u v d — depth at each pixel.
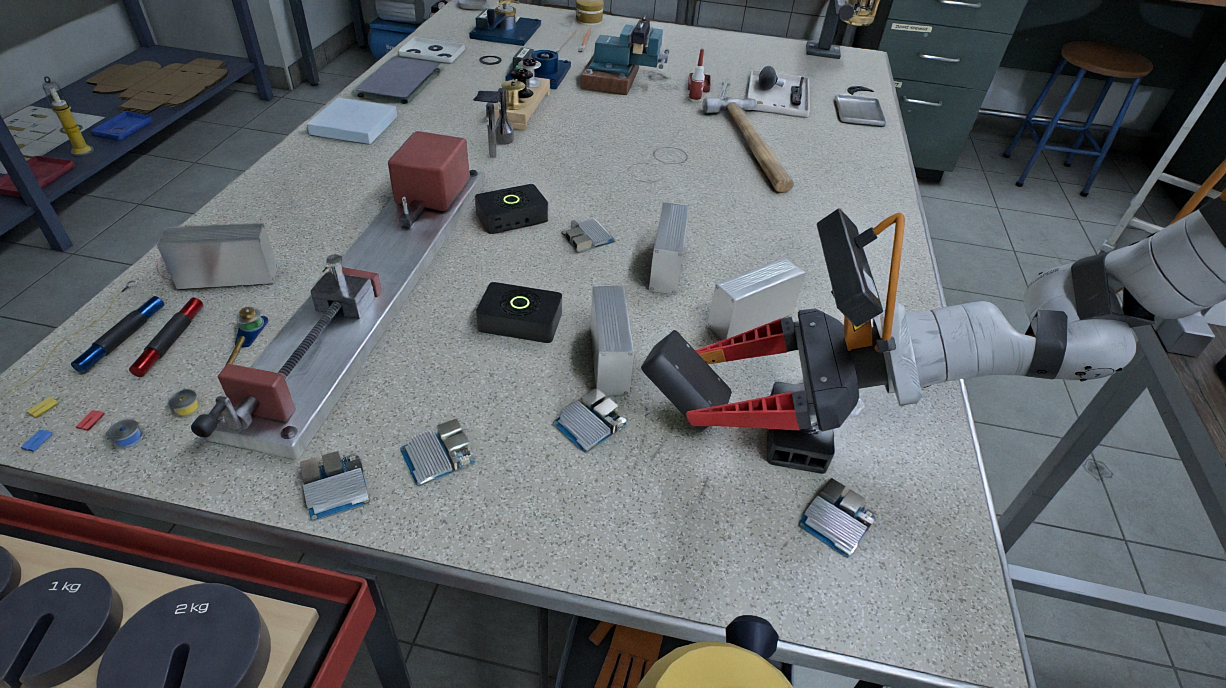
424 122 1.238
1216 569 1.594
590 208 1.066
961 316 0.641
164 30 3.029
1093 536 1.640
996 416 1.904
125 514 1.531
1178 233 0.538
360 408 0.750
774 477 0.716
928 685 0.577
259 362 0.760
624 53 1.363
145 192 2.447
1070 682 1.386
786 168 1.194
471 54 1.475
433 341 0.832
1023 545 1.610
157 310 0.835
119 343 0.791
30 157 2.269
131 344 0.799
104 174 2.515
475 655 1.355
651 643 1.244
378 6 3.064
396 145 1.172
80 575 0.568
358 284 0.817
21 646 0.526
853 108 1.383
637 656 1.227
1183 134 2.124
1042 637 1.450
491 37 1.527
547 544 0.645
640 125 1.280
